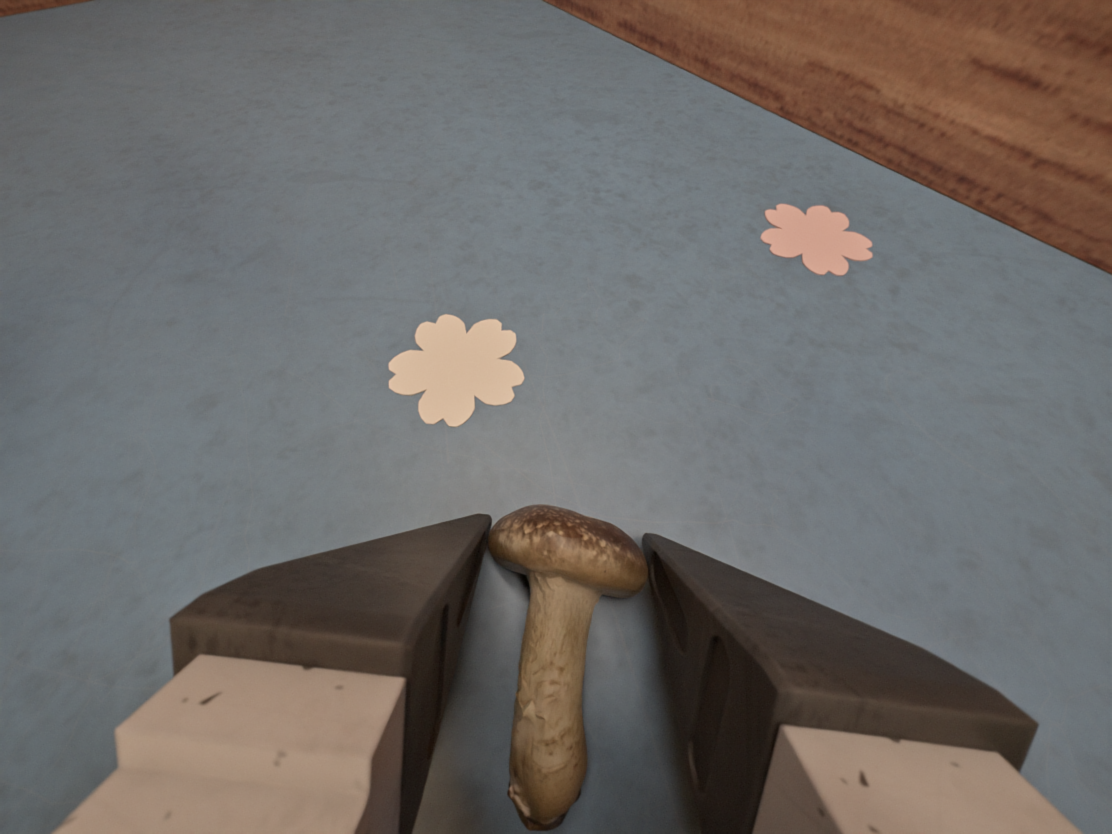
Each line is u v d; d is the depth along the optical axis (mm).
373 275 156
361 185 184
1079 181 156
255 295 150
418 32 267
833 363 138
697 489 115
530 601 84
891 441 124
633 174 192
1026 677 94
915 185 190
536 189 185
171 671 92
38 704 89
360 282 154
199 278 154
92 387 129
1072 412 130
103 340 138
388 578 55
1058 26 142
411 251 163
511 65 246
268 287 152
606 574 76
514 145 203
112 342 138
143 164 189
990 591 103
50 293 149
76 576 102
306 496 113
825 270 160
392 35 264
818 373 136
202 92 223
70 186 180
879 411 129
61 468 116
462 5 292
